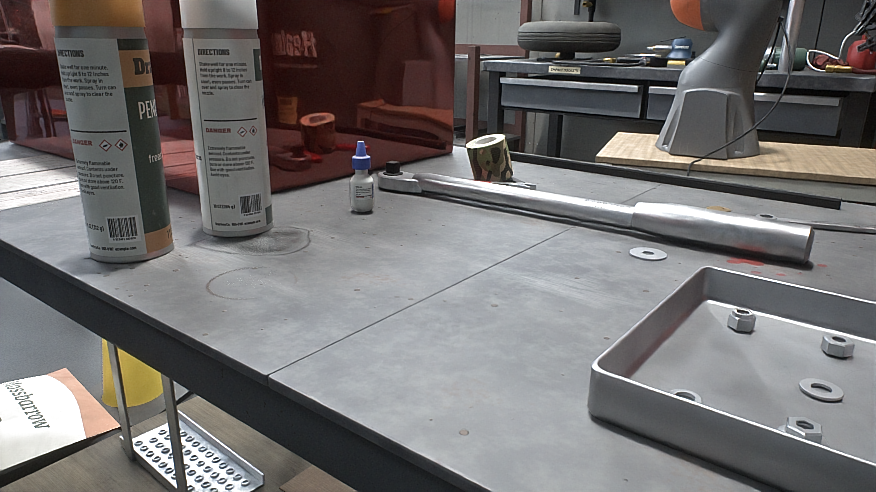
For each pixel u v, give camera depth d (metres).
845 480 0.250
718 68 1.438
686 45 2.403
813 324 0.416
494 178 0.788
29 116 0.962
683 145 1.471
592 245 0.580
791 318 0.423
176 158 0.733
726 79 1.440
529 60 2.601
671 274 0.512
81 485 1.114
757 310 0.435
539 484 0.271
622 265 0.531
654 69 2.124
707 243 0.567
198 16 0.528
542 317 0.431
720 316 0.430
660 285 0.490
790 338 0.400
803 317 0.419
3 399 1.547
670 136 1.550
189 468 1.155
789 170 1.341
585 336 0.405
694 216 0.569
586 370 0.364
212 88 0.545
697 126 1.445
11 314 2.283
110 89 0.478
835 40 2.335
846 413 0.321
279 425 0.377
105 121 0.483
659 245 0.583
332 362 0.369
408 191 0.750
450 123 0.985
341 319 0.424
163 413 1.326
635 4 2.740
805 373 0.358
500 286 0.483
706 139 1.442
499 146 0.777
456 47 3.297
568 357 0.378
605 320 0.428
